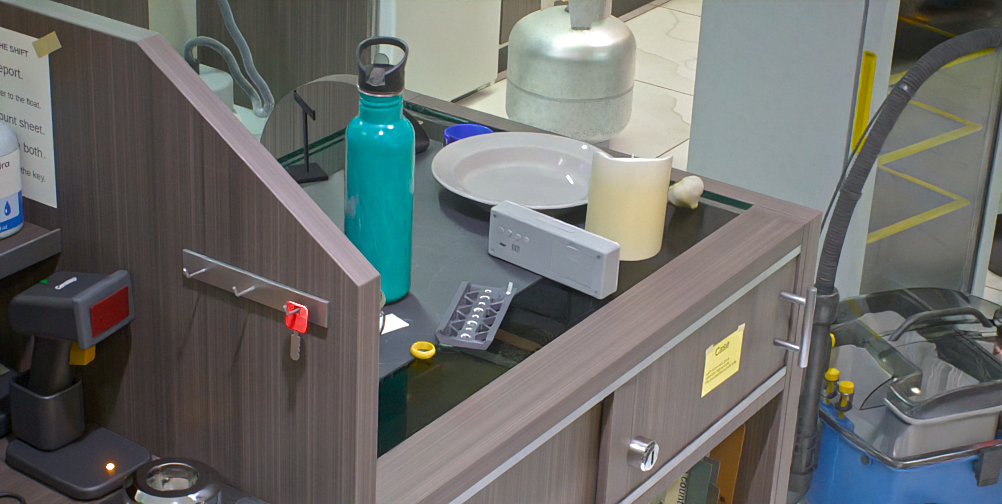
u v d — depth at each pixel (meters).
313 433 1.700
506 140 2.454
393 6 4.852
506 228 2.190
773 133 3.903
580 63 4.794
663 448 2.194
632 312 2.120
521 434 1.890
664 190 2.216
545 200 2.349
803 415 3.326
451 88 5.168
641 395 2.105
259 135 5.017
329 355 1.656
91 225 1.771
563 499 2.054
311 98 2.748
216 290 1.708
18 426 1.802
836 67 3.737
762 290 2.306
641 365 2.077
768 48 3.855
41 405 1.772
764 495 2.519
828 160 3.812
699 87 4.025
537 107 4.866
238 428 1.753
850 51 3.701
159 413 1.807
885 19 3.623
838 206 3.164
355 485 1.693
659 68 5.614
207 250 1.697
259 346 1.701
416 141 2.478
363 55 4.890
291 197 1.636
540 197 2.356
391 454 1.833
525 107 4.890
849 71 3.715
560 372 1.991
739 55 3.918
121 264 1.766
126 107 1.693
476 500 1.894
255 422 1.737
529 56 4.830
